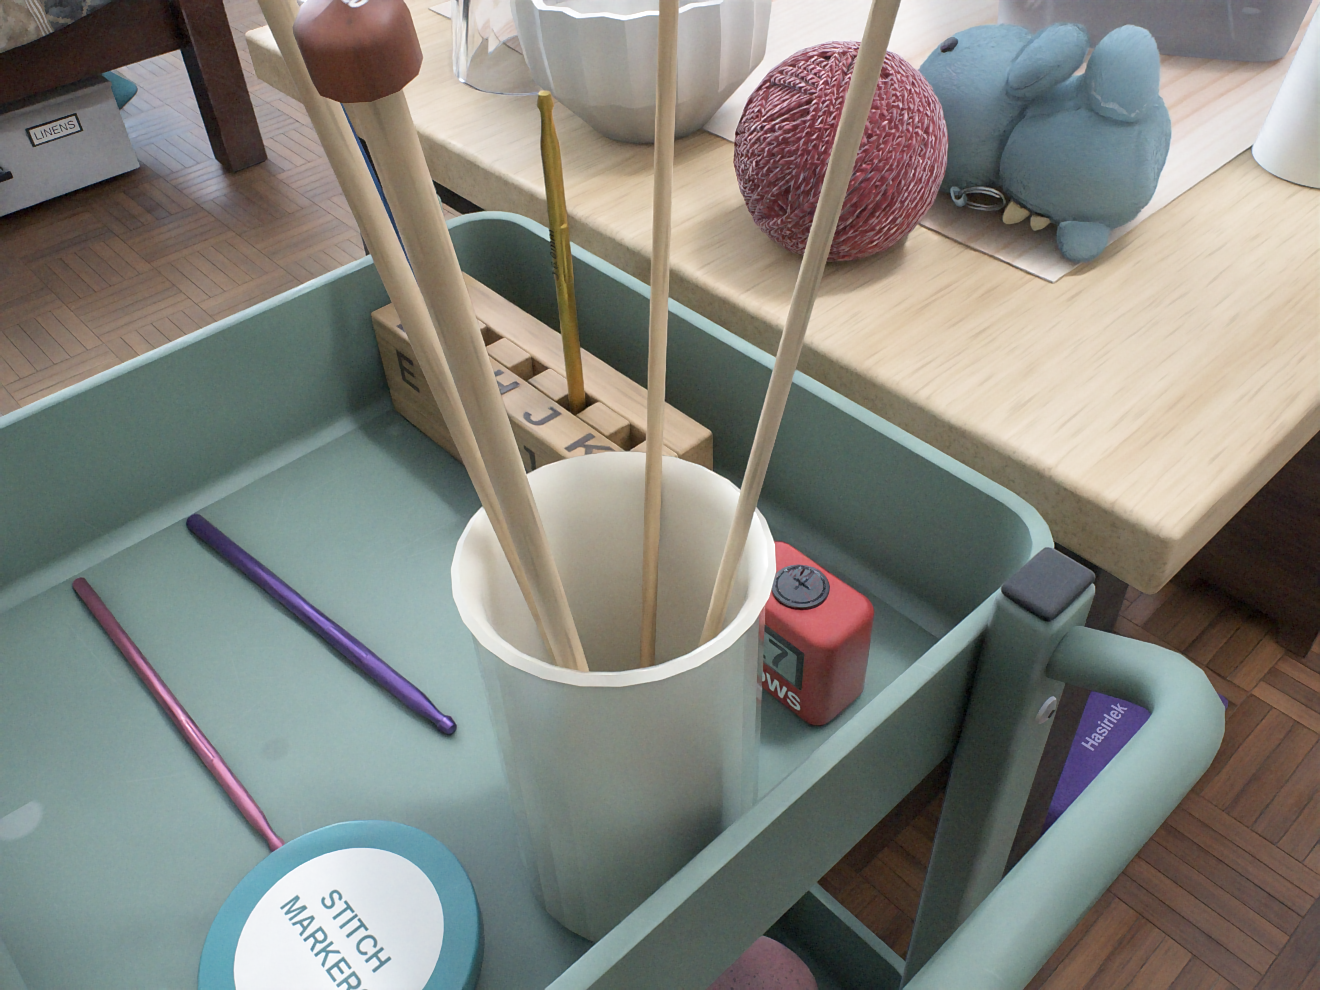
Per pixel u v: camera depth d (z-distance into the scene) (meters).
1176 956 1.005
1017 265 0.470
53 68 1.899
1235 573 1.253
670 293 0.492
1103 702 1.116
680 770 0.256
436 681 0.381
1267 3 0.671
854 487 0.392
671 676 0.229
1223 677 1.227
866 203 0.434
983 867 0.371
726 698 0.250
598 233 0.511
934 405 0.408
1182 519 0.362
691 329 0.418
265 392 0.448
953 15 0.672
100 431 0.408
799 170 0.432
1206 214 0.499
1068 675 0.297
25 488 0.399
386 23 0.117
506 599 0.279
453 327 0.153
